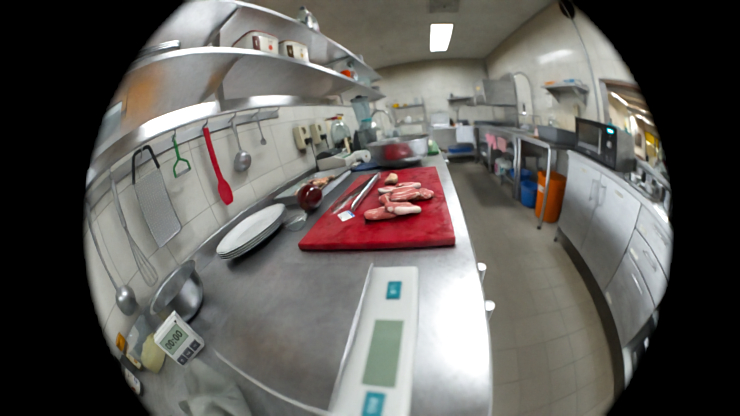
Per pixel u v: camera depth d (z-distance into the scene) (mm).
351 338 142
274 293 203
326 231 373
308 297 191
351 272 216
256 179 613
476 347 139
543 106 1437
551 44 598
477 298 188
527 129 1973
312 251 349
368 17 1244
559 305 734
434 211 353
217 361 143
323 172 877
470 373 119
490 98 2266
